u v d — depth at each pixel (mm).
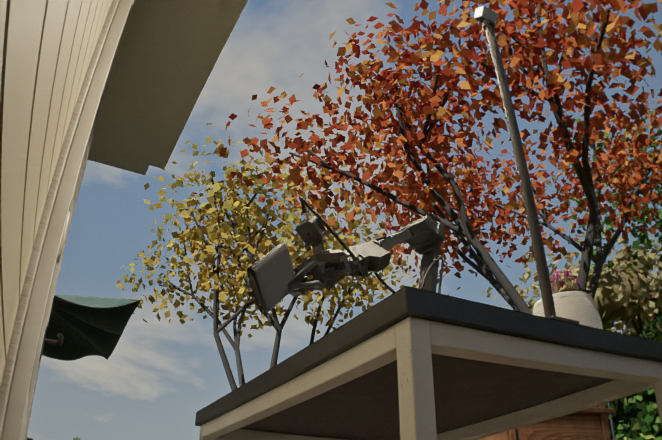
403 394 639
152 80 2750
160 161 3460
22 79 439
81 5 719
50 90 669
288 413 1147
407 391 634
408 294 672
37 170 785
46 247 1106
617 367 824
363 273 1214
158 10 2379
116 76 2717
